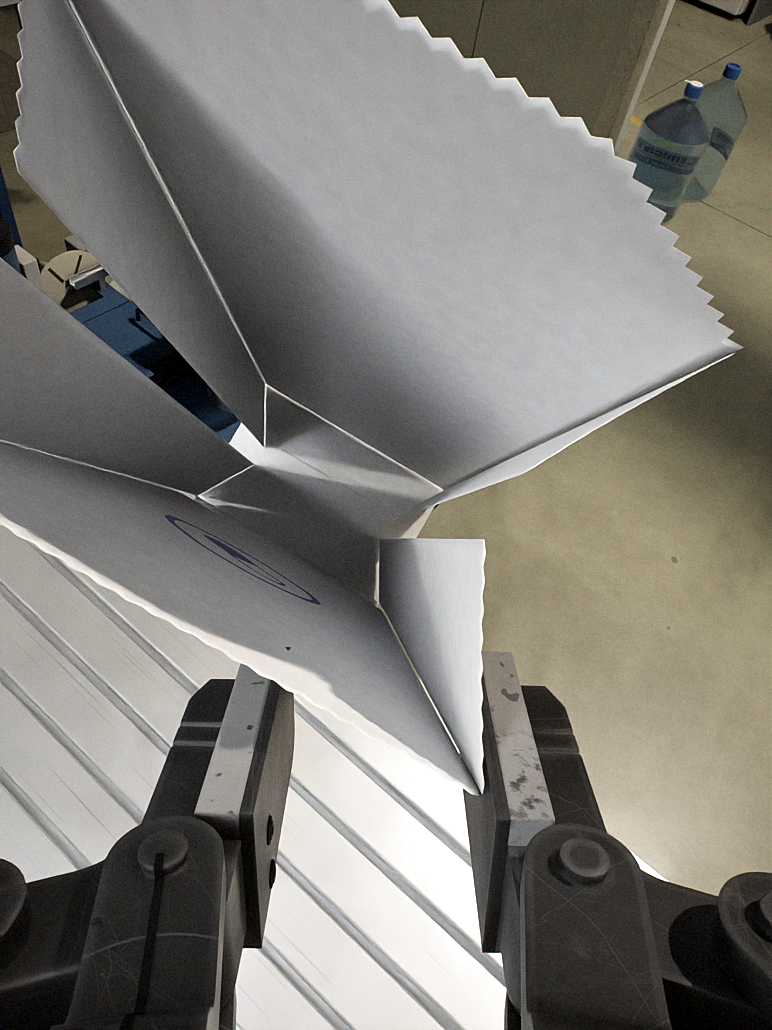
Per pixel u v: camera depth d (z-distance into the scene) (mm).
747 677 1875
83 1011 64
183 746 103
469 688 102
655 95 3889
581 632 1889
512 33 2654
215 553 188
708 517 2179
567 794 96
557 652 1846
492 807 90
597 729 1738
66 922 78
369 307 163
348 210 122
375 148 98
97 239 121
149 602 96
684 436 2372
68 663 714
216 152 130
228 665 734
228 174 136
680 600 1989
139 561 119
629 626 1919
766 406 2513
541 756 102
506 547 2017
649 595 1986
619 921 74
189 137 130
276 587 190
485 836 95
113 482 209
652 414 2414
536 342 130
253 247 170
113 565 105
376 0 72
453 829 670
